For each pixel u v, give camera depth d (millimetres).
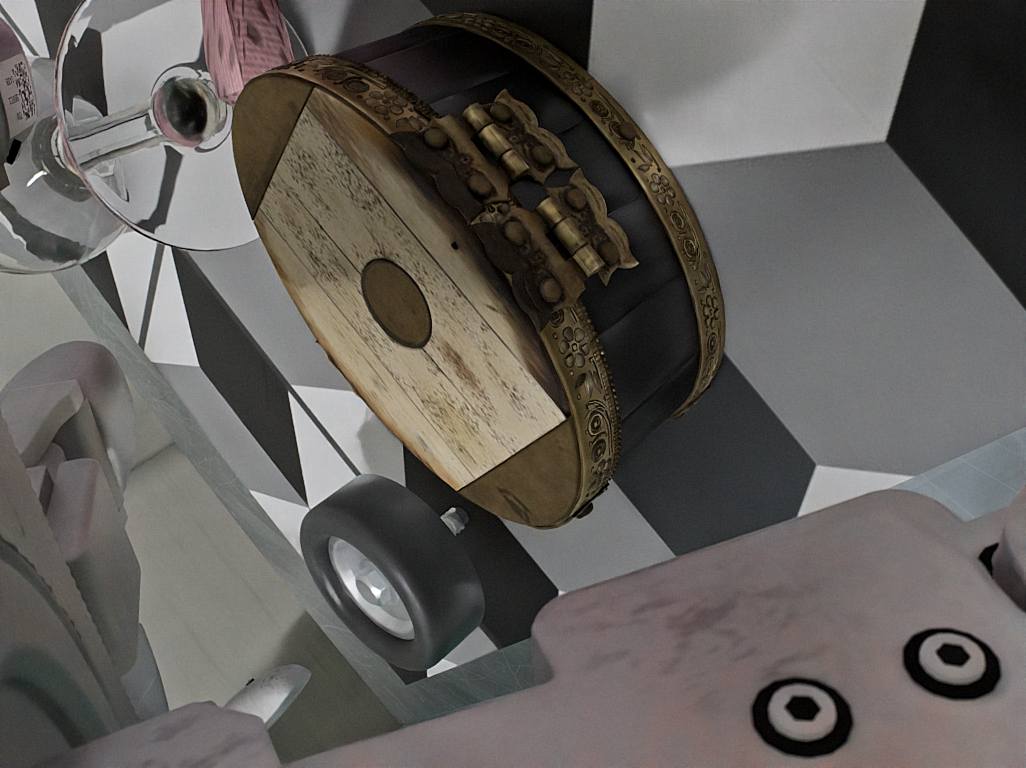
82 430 130
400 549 238
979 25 120
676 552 224
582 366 145
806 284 161
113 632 101
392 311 162
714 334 174
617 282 154
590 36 165
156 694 361
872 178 143
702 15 148
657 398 165
